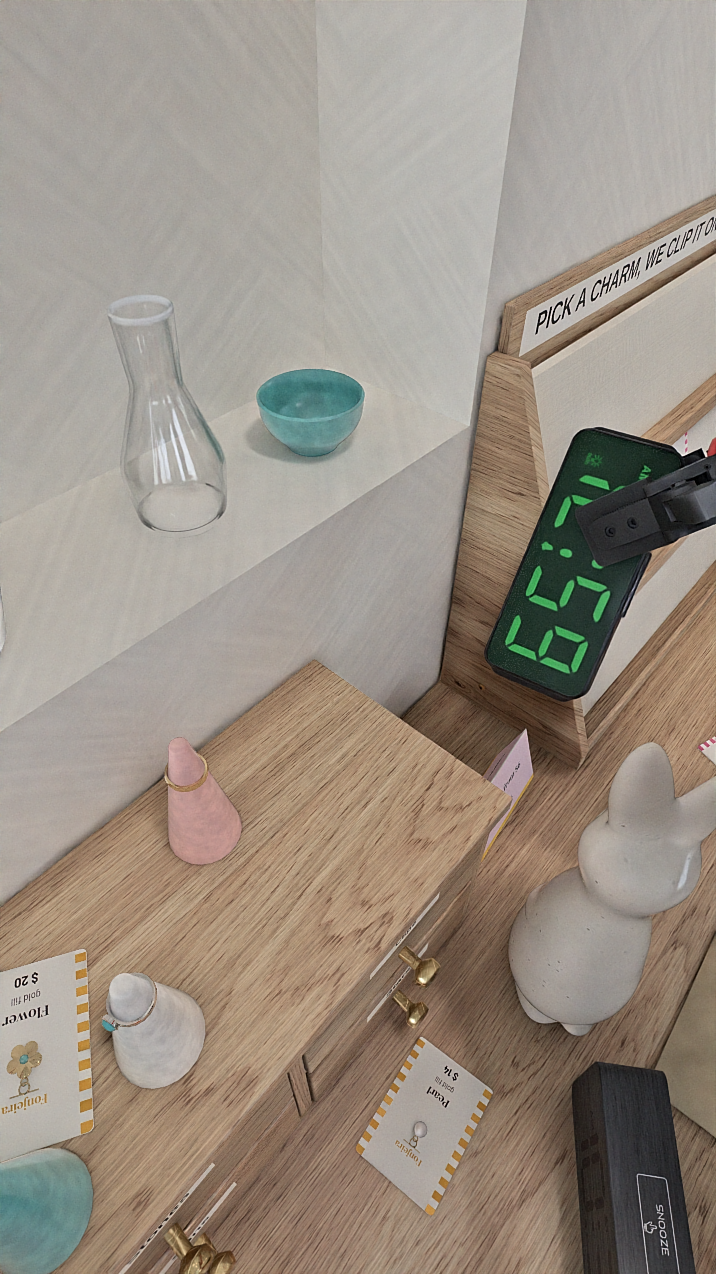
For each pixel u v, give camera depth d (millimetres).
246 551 390
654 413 602
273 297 476
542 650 354
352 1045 429
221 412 493
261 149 414
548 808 591
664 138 490
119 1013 264
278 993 327
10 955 339
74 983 329
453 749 633
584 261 492
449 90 370
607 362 526
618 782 295
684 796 307
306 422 420
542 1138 432
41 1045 311
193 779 333
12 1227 232
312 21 398
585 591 346
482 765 621
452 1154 425
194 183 393
